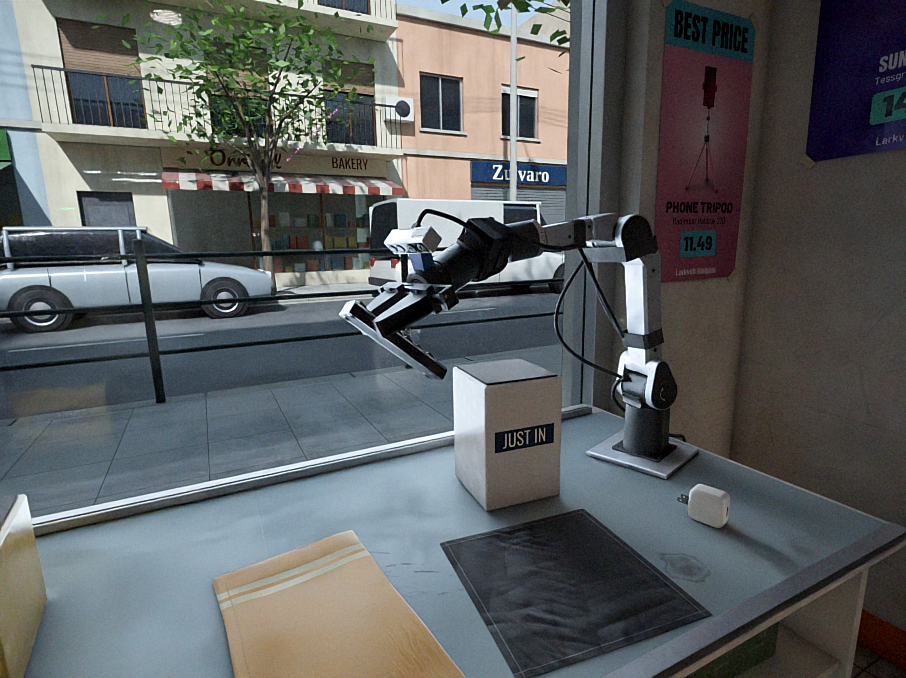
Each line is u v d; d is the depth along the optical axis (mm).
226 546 665
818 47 1104
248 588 572
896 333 1036
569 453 936
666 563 610
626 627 509
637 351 875
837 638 741
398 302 635
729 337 1318
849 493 1146
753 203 1271
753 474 837
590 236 776
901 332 1028
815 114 1123
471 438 760
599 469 867
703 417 1324
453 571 604
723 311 1288
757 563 607
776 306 1248
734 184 1217
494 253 708
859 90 1045
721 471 850
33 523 699
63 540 687
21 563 495
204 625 526
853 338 1106
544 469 757
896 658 1096
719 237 1227
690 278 1203
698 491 691
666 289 1177
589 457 917
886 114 1008
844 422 1140
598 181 1114
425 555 637
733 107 1172
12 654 441
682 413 1281
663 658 471
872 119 1030
